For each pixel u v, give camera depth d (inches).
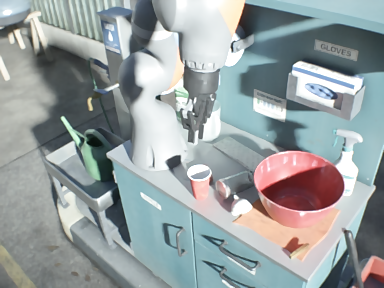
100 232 87.91
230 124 66.80
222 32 27.33
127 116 86.55
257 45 54.70
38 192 108.79
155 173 57.32
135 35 45.79
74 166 89.76
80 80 167.88
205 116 33.02
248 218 48.95
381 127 47.00
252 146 61.61
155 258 70.40
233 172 56.63
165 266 68.91
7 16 159.51
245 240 46.12
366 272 52.26
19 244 92.93
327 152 54.96
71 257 89.29
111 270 81.25
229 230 47.57
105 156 81.66
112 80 83.71
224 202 51.65
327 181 48.66
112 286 82.38
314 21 46.69
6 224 98.69
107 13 74.18
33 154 124.24
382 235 89.51
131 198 64.66
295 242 45.34
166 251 65.21
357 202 50.10
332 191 47.49
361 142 50.13
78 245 90.68
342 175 45.86
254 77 57.98
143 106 52.26
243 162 57.96
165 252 65.73
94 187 83.37
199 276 60.92
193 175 51.97
